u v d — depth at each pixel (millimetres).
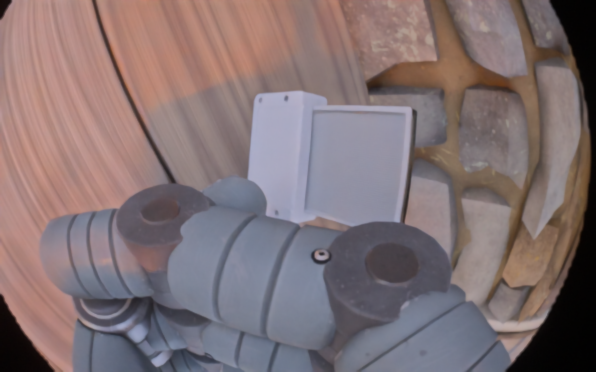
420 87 357
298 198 178
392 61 347
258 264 54
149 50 149
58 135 117
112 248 59
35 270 101
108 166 141
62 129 118
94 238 58
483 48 221
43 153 111
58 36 105
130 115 147
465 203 371
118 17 131
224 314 54
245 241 58
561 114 166
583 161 147
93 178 135
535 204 252
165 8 150
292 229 64
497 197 334
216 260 56
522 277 282
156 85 156
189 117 174
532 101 228
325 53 251
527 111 241
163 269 60
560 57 143
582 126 128
